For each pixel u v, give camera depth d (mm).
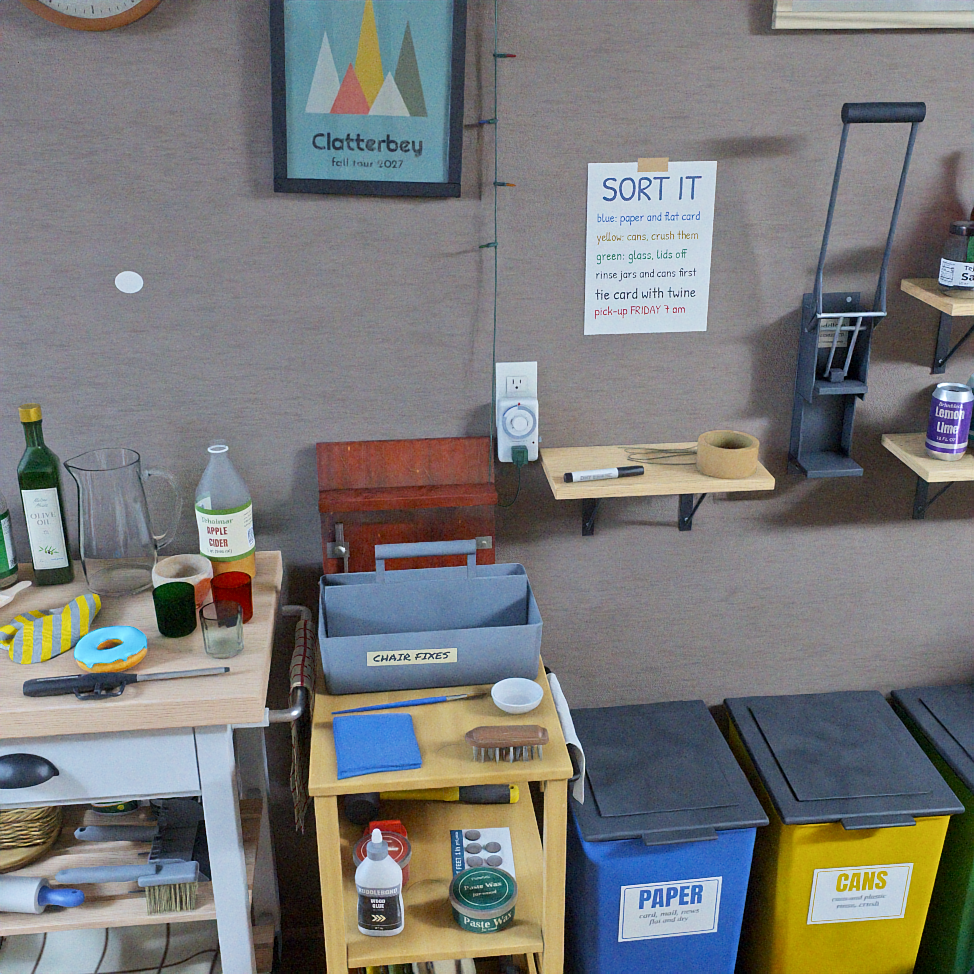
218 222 1859
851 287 2011
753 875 2140
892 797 1955
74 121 1781
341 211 1873
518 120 1850
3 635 1701
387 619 1799
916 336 2057
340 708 1697
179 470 2004
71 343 1905
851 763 2037
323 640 1685
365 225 1885
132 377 1936
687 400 2055
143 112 1787
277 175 1815
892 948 2059
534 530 2117
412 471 2021
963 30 1871
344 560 2046
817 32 1848
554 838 1609
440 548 1757
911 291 1977
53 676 1630
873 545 2203
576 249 1936
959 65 1891
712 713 2305
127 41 1748
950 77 1896
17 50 1737
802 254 1980
